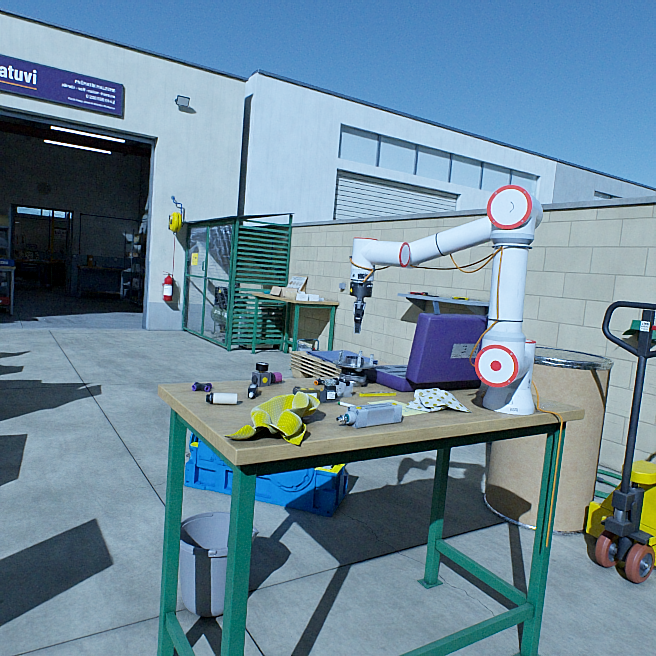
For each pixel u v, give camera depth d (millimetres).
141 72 8664
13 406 4180
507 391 1554
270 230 7825
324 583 2135
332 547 2421
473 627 1625
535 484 2745
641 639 1945
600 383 2702
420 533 2623
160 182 9030
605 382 2731
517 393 1548
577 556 2521
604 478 3626
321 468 2761
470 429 1417
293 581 2132
